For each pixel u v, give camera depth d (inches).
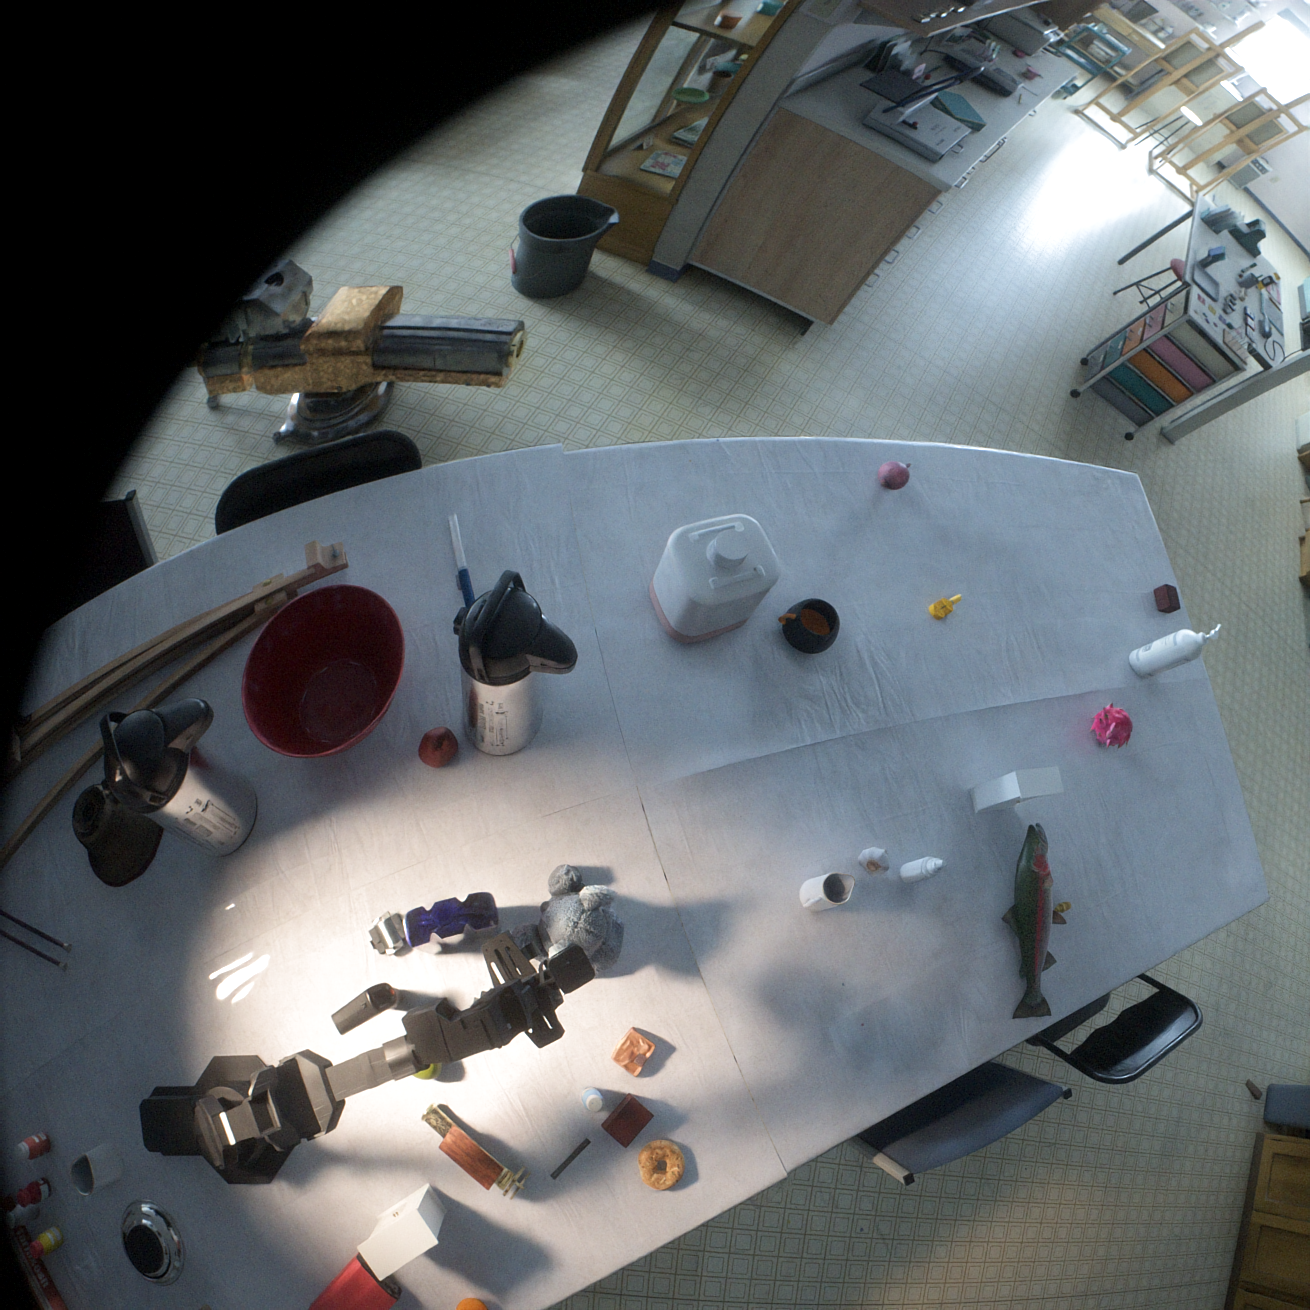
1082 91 115.93
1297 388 174.78
